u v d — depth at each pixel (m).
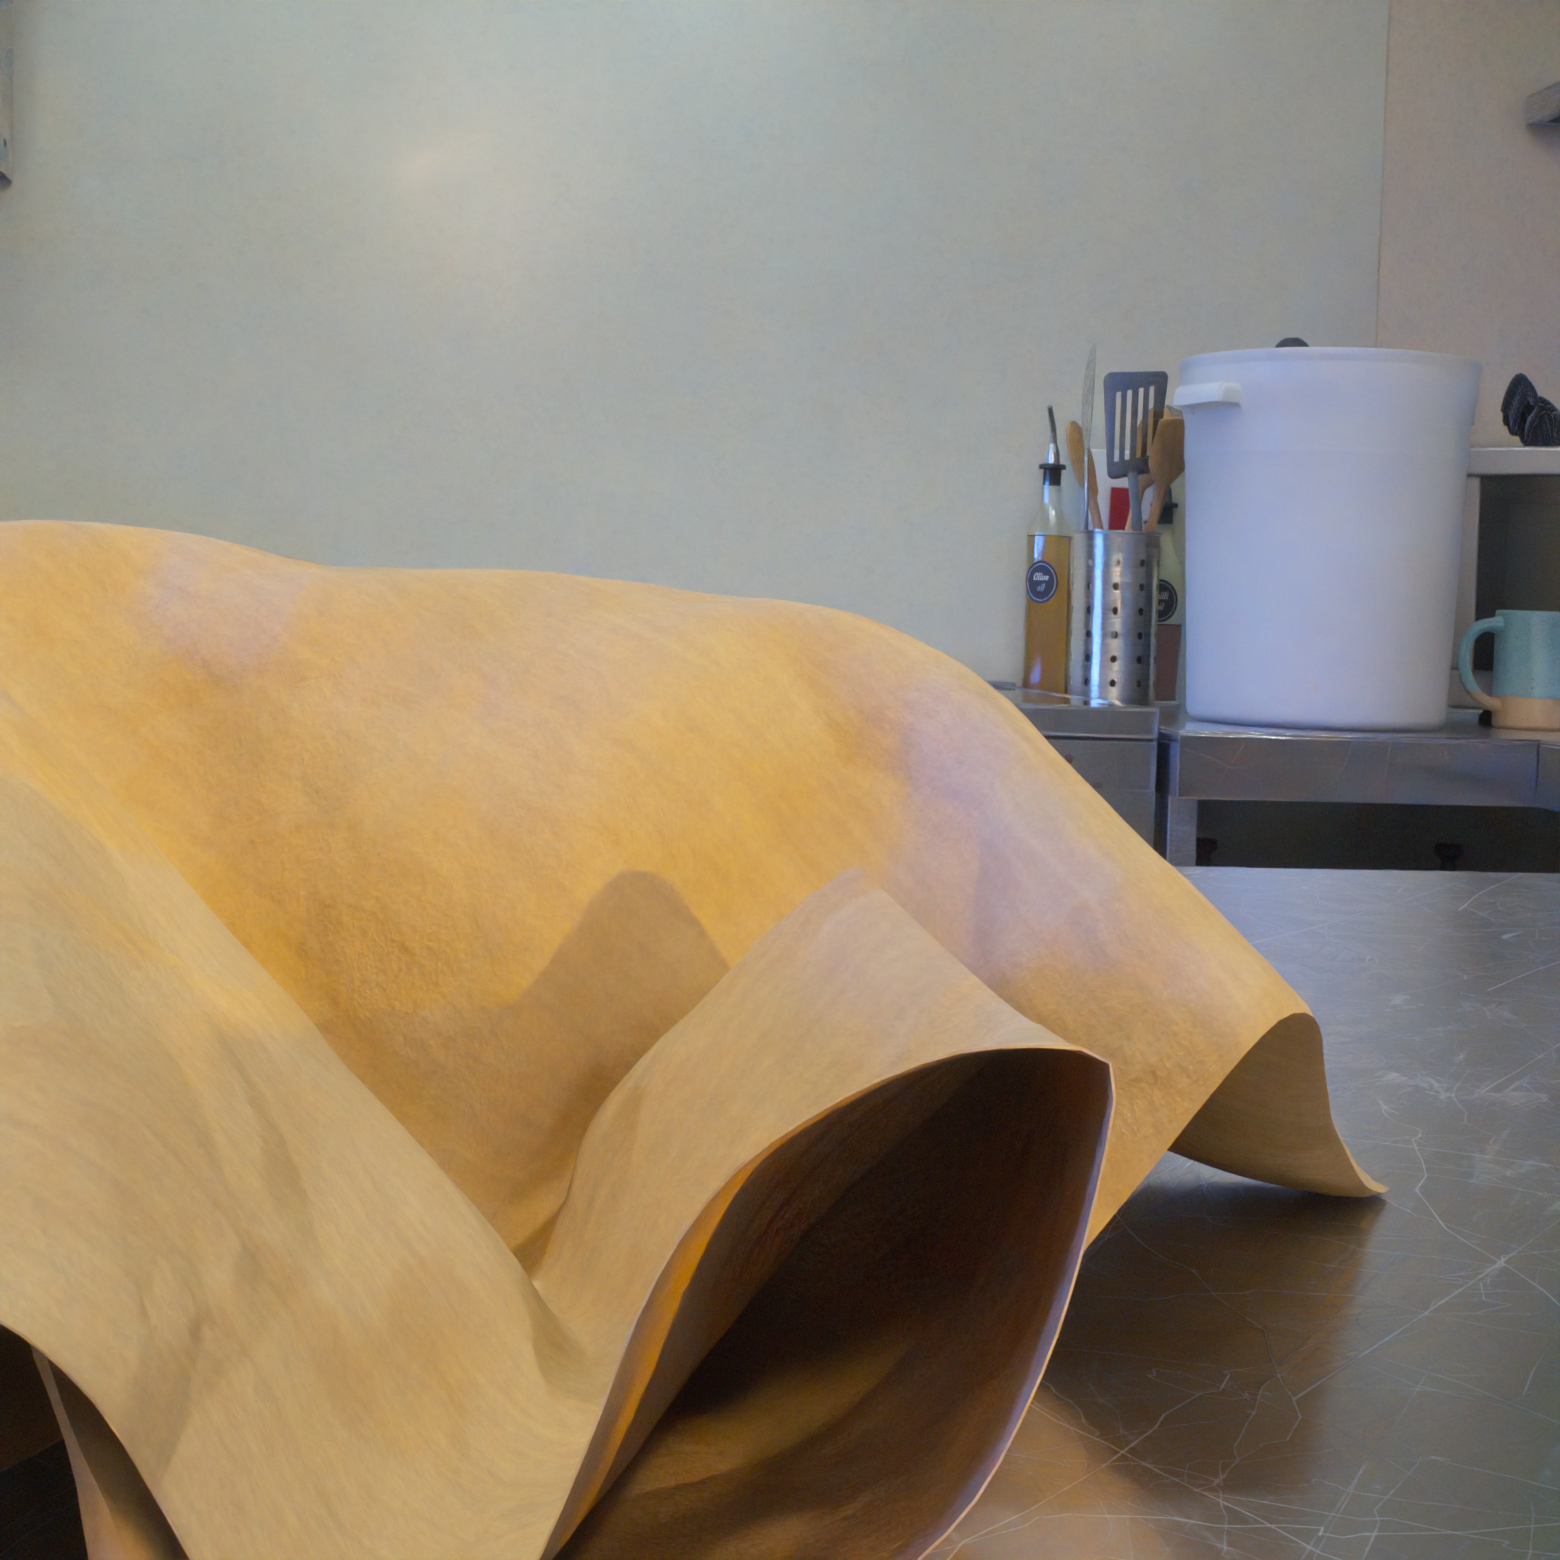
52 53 2.516
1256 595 2.195
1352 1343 0.310
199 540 0.348
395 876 0.320
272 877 0.324
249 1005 0.264
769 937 0.305
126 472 2.554
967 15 2.666
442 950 0.319
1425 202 2.767
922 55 2.661
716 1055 0.299
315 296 2.574
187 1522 0.188
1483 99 2.770
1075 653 2.526
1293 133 2.734
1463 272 2.780
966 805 0.331
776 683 0.340
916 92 2.663
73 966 0.231
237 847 0.326
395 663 0.333
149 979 0.244
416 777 0.324
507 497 2.619
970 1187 0.265
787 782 0.336
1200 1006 0.308
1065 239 2.700
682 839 0.327
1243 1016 0.307
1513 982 0.637
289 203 2.564
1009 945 0.319
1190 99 2.712
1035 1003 0.314
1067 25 2.685
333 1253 0.240
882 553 2.689
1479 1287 0.338
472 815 0.322
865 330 2.670
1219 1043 0.305
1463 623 2.478
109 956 0.240
